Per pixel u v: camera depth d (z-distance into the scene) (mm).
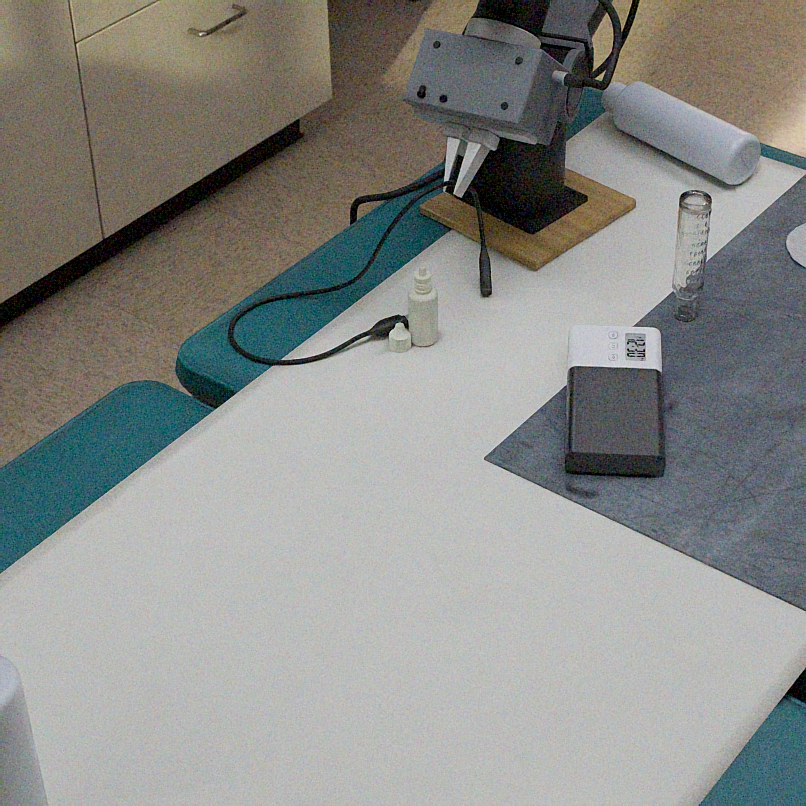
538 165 1580
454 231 1621
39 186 2671
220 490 1350
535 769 1136
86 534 1315
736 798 1116
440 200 1644
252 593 1264
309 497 1342
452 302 1535
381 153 3218
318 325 1513
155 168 2864
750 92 3366
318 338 1498
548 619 1239
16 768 1023
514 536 1305
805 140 3226
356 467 1368
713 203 1649
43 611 1254
